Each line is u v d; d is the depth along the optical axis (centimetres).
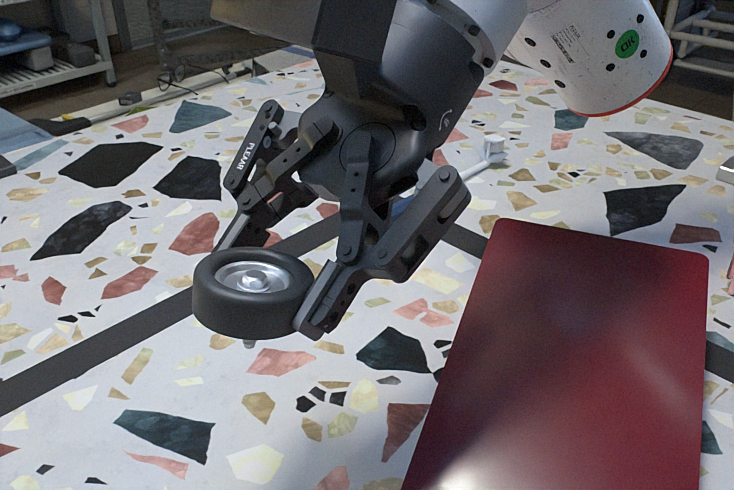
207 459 46.6
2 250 68.7
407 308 60.5
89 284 63.7
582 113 47.9
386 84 33.7
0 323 59.0
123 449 47.4
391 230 32.5
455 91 35.1
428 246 33.5
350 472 45.7
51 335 57.6
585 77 44.2
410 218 32.3
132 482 45.1
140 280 64.2
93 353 55.7
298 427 49.0
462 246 68.9
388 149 34.6
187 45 393.7
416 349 56.0
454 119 36.2
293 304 32.5
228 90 106.9
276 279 35.3
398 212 71.7
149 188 79.7
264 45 393.0
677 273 52.8
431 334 57.5
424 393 51.8
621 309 50.8
